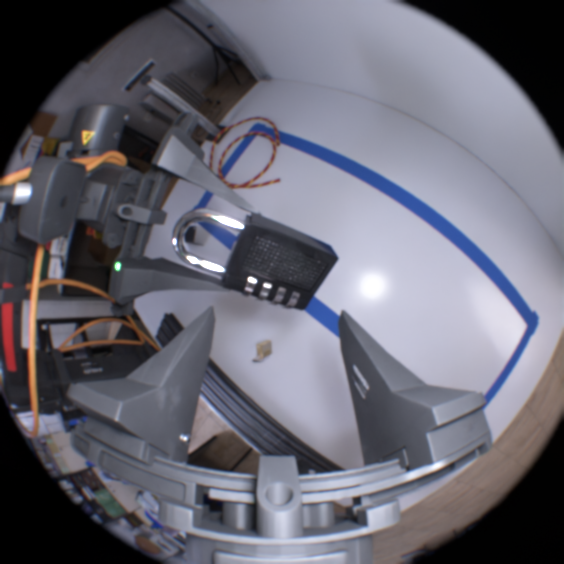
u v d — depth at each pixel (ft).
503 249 0.909
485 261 0.970
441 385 1.043
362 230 1.264
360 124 1.262
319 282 0.485
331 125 1.338
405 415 0.186
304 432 1.337
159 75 3.352
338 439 1.251
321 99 1.367
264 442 1.333
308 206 1.385
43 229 0.182
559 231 0.525
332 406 1.283
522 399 0.721
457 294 1.045
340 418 1.259
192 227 1.556
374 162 1.235
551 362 1.684
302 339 1.372
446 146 1.038
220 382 1.465
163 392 0.207
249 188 1.546
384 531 2.624
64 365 0.576
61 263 3.398
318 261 0.454
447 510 2.045
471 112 0.633
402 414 0.192
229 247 1.581
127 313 0.499
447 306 1.068
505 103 0.323
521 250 0.838
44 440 2.836
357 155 1.275
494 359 0.904
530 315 0.789
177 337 0.285
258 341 1.476
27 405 0.236
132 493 5.045
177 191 1.838
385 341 1.196
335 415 1.272
